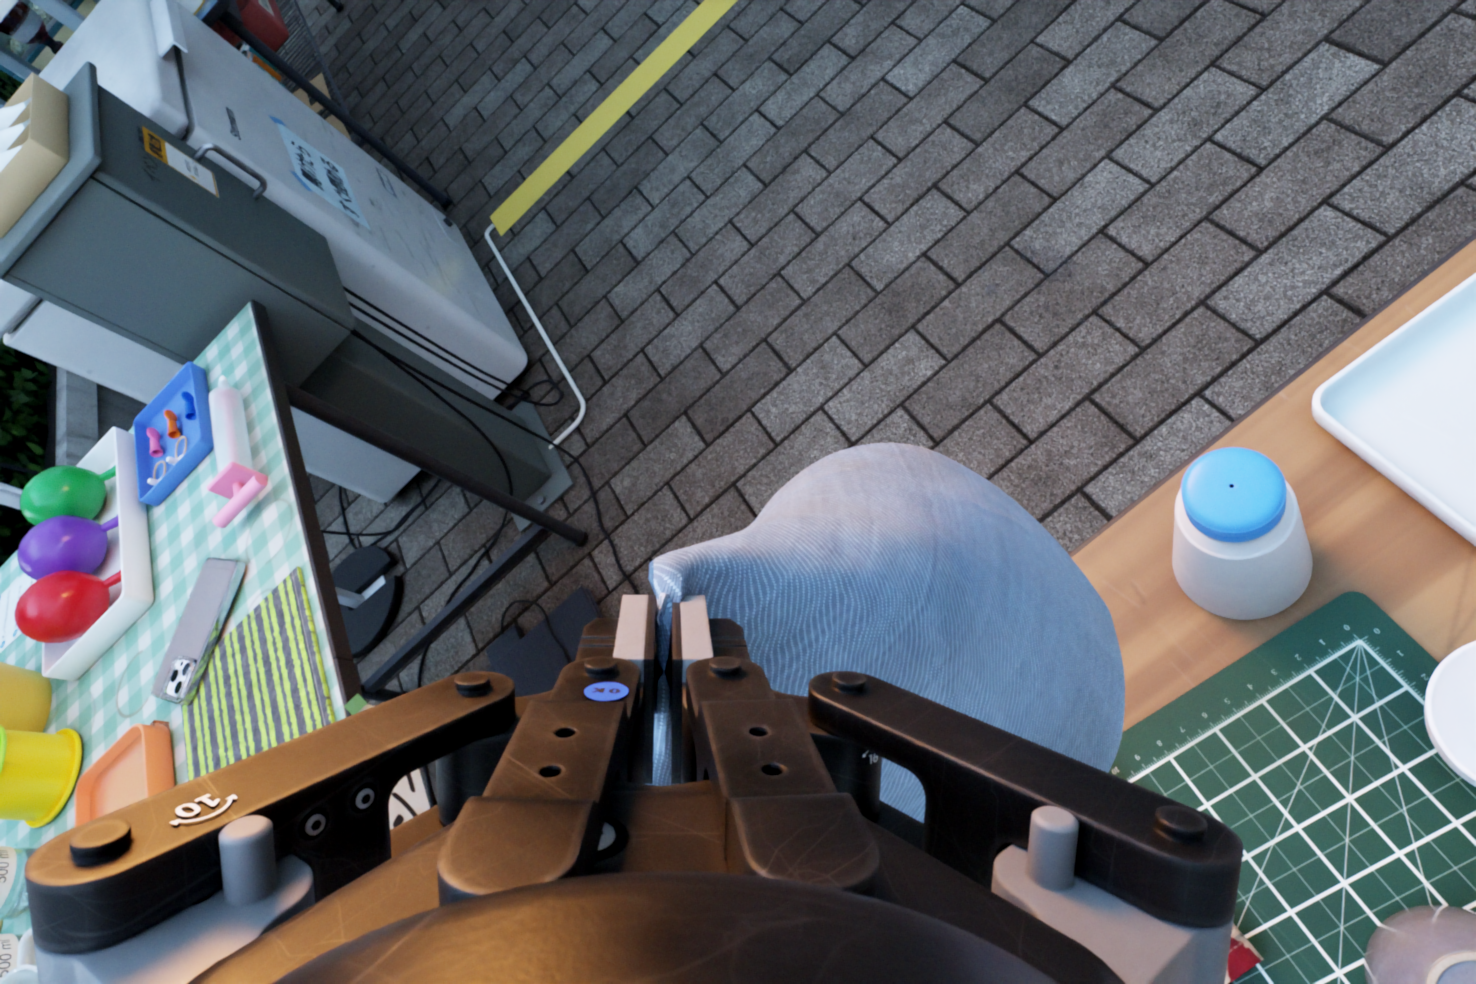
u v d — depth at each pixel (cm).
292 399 114.0
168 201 106.2
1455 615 39.3
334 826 10.2
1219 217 124.2
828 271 157.3
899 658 22.0
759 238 169.4
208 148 121.4
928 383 138.4
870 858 7.5
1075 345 128.2
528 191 215.6
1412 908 35.6
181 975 8.0
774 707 11.0
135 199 101.9
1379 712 39.2
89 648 97.5
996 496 30.9
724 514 149.2
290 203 139.3
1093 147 138.9
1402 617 40.2
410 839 12.1
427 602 179.2
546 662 153.8
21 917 88.2
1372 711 39.3
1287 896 38.5
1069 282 132.4
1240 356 116.0
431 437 151.9
